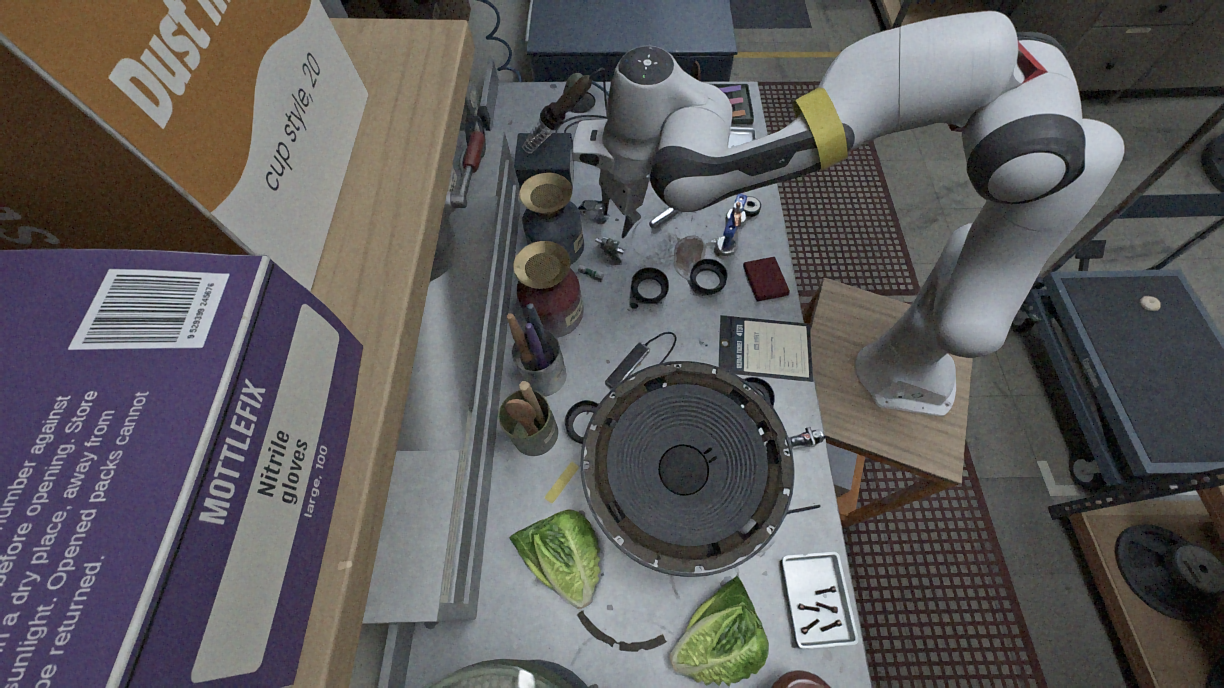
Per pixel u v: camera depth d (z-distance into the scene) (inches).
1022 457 70.85
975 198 92.21
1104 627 61.71
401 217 9.81
